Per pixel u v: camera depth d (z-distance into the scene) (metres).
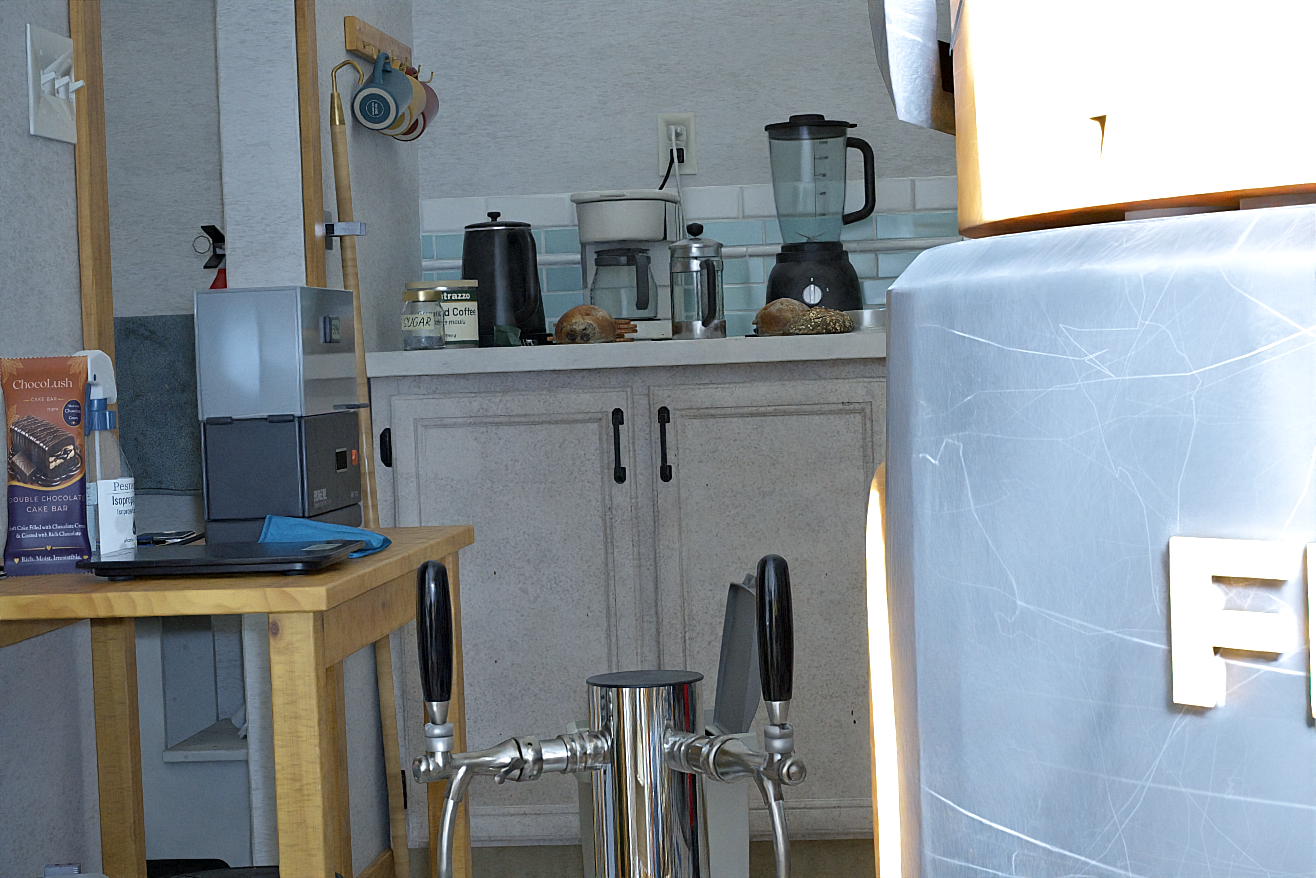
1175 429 0.106
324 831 2.092
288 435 2.482
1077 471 0.112
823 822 4.189
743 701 3.568
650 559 4.221
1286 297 0.101
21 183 2.661
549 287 4.811
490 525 4.232
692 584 4.204
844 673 4.186
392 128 4.387
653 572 4.221
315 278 3.901
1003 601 0.118
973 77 0.132
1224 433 0.104
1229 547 0.103
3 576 2.257
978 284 0.120
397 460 4.235
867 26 4.749
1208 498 0.105
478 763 1.687
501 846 4.332
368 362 4.210
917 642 0.129
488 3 4.813
